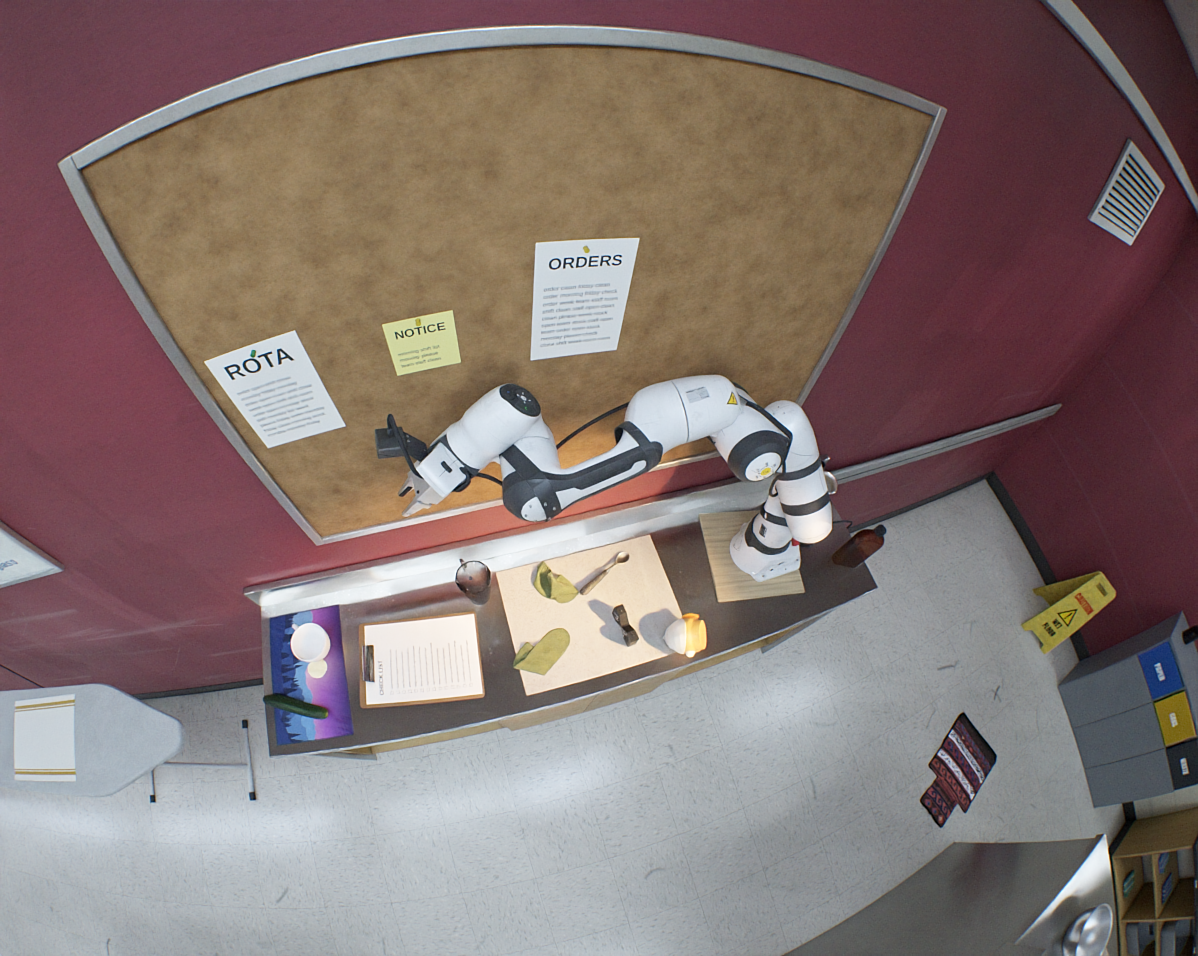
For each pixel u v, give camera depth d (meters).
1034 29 0.268
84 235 0.349
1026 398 1.586
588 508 1.258
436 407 0.778
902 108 0.442
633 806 1.689
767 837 1.582
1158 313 1.045
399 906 1.432
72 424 0.545
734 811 1.657
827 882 1.437
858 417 1.246
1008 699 1.783
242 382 0.608
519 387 0.713
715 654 1.156
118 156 0.294
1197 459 0.963
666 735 1.848
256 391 0.630
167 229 0.389
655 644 1.169
